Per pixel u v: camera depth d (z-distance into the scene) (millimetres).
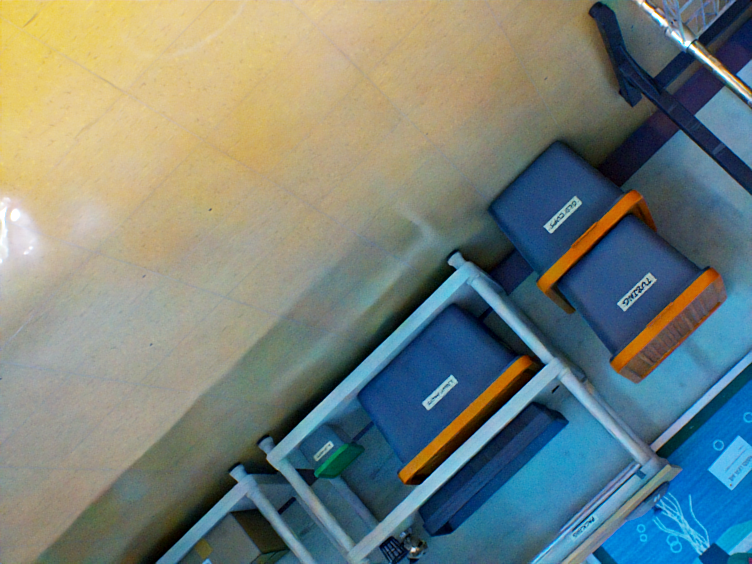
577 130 3778
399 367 3873
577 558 3640
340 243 3160
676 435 3997
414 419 3823
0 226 2073
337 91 2534
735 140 4112
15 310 2311
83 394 2788
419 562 4207
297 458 4002
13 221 2088
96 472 3192
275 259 2956
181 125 2226
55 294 2369
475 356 3790
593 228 3562
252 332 3205
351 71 2511
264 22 2158
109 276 2462
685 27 2039
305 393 3891
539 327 4215
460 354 3816
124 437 3145
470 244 3900
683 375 4037
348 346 3832
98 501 3360
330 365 3851
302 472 4391
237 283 2910
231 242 2725
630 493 3526
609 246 3598
